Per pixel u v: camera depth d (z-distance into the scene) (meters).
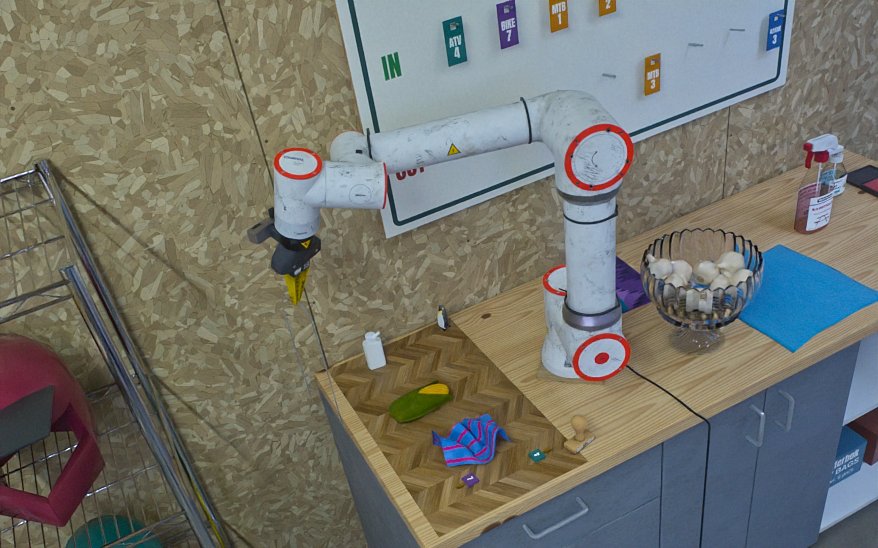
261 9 1.510
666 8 1.889
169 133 1.549
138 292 1.682
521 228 2.050
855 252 2.021
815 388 1.904
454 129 1.456
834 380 1.924
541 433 1.700
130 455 1.873
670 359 1.818
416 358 1.957
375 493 1.825
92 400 1.759
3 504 1.433
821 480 2.155
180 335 1.775
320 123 1.673
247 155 1.639
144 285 1.680
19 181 1.474
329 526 2.283
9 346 1.438
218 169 1.627
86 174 1.519
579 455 1.636
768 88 2.162
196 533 1.460
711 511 1.977
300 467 2.124
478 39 1.716
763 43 2.075
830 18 2.160
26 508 1.418
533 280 2.138
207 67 1.519
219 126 1.584
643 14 1.869
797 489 2.120
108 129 1.497
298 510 2.198
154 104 1.510
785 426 1.877
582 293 1.529
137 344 1.740
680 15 1.916
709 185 2.274
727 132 2.202
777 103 2.231
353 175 1.368
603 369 1.619
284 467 2.099
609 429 1.680
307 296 1.870
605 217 1.430
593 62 1.874
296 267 1.499
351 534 2.340
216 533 2.065
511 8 1.663
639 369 1.808
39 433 1.269
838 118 2.373
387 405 1.841
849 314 1.838
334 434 2.071
